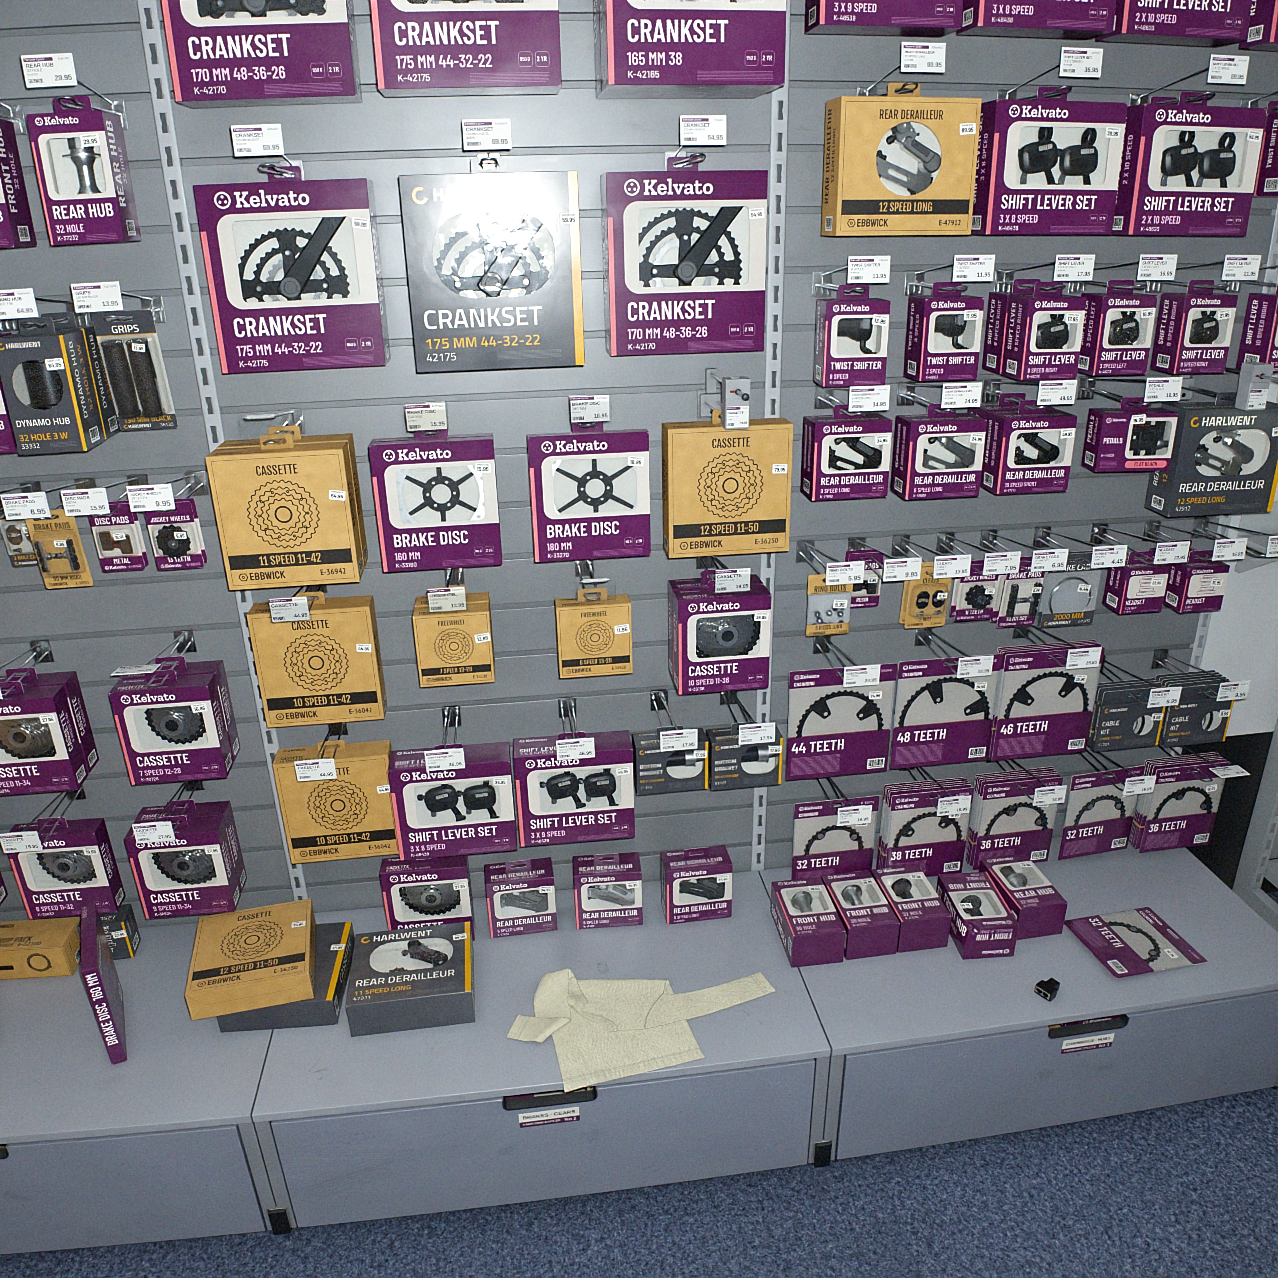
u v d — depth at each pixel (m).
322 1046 1.747
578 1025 1.784
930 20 1.444
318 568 1.630
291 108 1.530
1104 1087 1.864
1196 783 2.113
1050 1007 1.795
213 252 1.500
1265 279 1.851
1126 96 1.689
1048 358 1.648
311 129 1.546
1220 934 1.960
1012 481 1.731
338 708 1.813
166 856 1.843
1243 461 1.801
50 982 1.900
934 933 1.940
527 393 1.763
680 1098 1.716
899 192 1.555
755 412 1.819
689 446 1.649
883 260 1.515
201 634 1.837
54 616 1.785
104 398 1.564
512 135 1.589
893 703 2.098
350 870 2.075
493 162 1.462
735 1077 1.715
